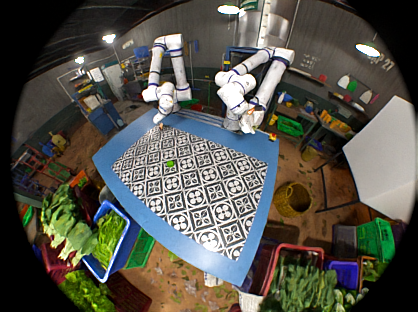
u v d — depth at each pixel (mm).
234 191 660
